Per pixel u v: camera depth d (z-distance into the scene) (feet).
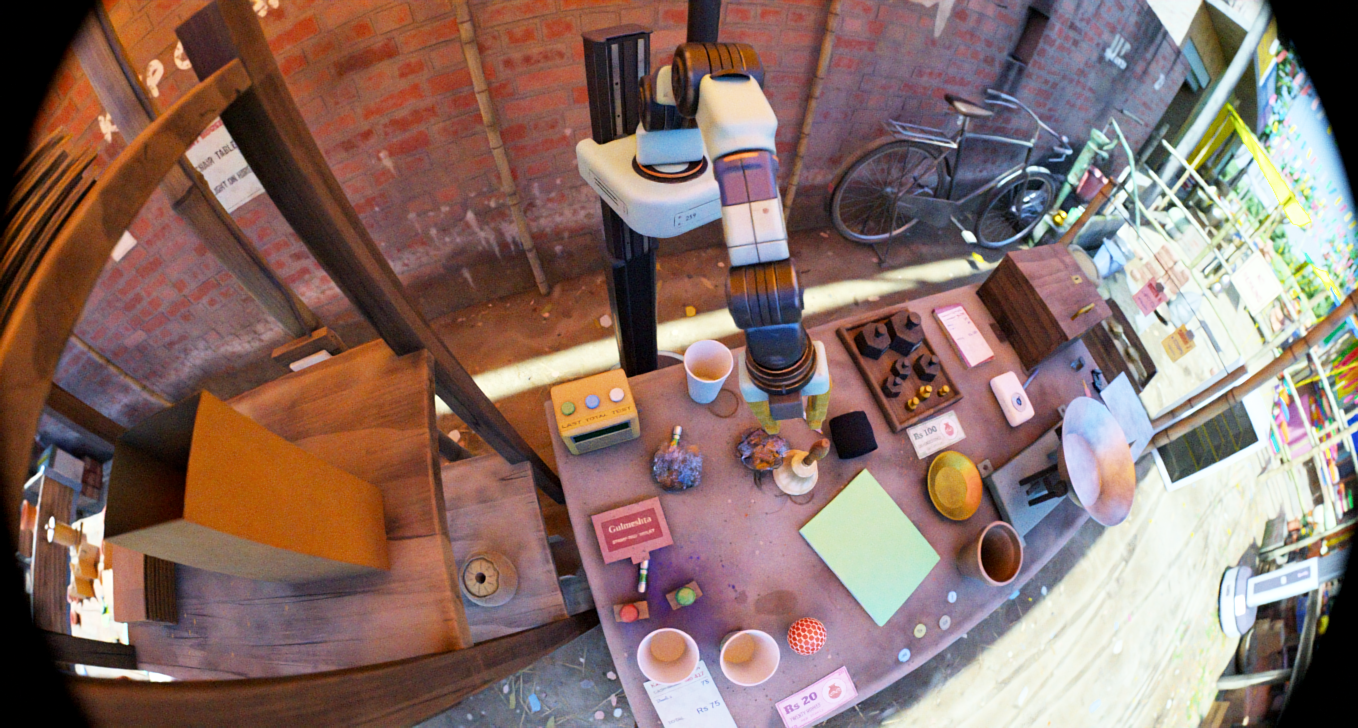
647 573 1.986
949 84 4.845
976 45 4.157
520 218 4.858
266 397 1.029
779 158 5.634
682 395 2.491
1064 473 1.529
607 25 3.287
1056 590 4.066
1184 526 4.209
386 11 2.244
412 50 2.712
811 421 1.574
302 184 0.568
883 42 4.085
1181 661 2.749
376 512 0.866
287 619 0.698
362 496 0.826
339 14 2.010
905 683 3.684
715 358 2.361
